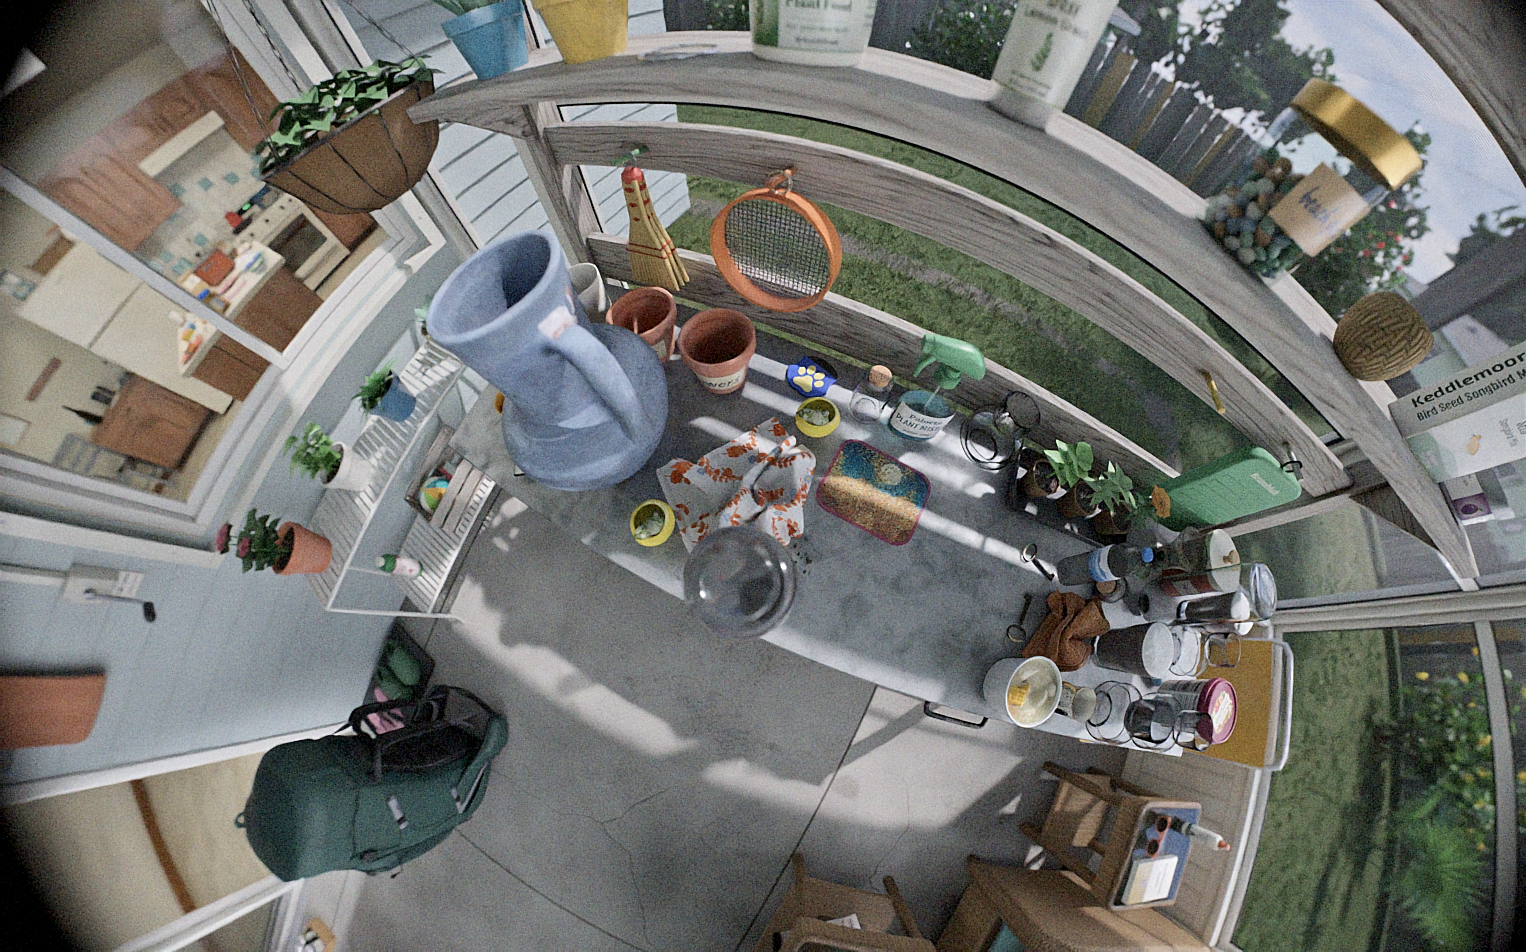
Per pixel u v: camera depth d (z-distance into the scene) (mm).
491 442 528
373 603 973
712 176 393
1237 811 493
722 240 444
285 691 570
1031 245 311
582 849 861
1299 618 606
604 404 353
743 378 573
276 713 523
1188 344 284
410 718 942
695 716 1130
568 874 804
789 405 581
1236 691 686
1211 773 656
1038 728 408
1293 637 1245
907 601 480
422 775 620
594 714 1092
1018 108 148
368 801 413
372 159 212
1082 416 484
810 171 347
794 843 952
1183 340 285
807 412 519
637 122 347
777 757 1089
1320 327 139
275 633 556
